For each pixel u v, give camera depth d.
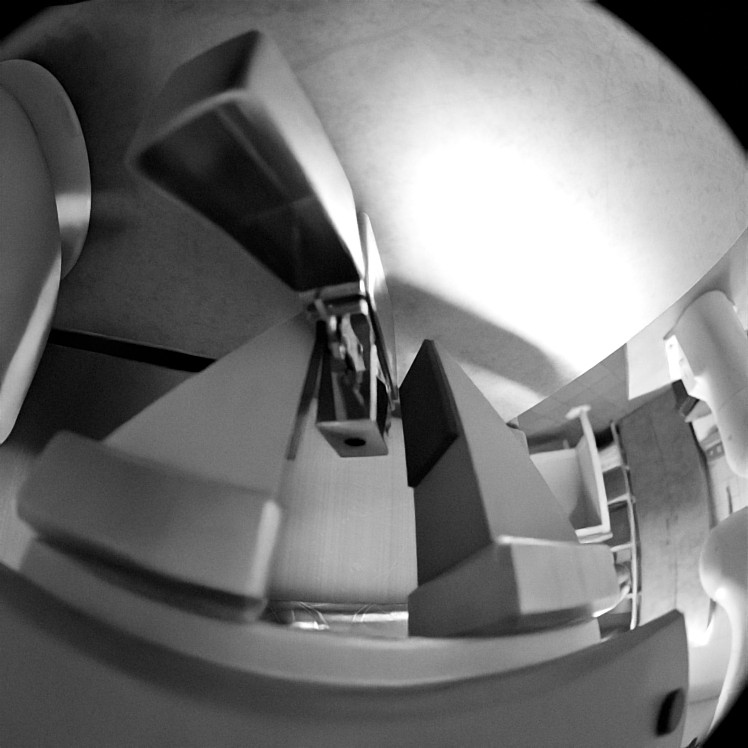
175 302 0.098
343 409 0.052
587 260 0.062
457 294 0.086
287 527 0.114
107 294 0.092
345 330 0.053
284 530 0.113
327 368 0.058
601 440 2.070
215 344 0.118
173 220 0.069
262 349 0.050
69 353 0.113
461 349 0.109
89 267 0.080
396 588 0.115
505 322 0.093
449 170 0.052
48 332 0.059
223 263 0.083
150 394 0.119
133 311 0.101
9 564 0.069
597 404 1.605
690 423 1.160
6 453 0.085
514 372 0.116
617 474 1.881
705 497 0.831
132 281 0.088
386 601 0.111
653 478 1.307
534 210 0.055
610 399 1.528
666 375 0.322
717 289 0.140
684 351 0.221
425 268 0.080
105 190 0.056
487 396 0.134
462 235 0.068
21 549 0.074
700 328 0.181
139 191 0.058
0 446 0.085
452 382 0.059
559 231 0.058
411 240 0.072
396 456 0.142
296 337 0.056
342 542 0.118
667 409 1.262
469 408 0.054
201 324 0.108
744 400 0.112
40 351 0.056
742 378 0.115
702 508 0.835
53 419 0.099
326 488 0.125
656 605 0.935
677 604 0.767
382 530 0.125
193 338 0.115
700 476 0.907
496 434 0.051
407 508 0.132
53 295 0.053
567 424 1.890
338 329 0.051
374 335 0.056
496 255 0.071
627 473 1.819
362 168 0.056
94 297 0.093
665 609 0.846
